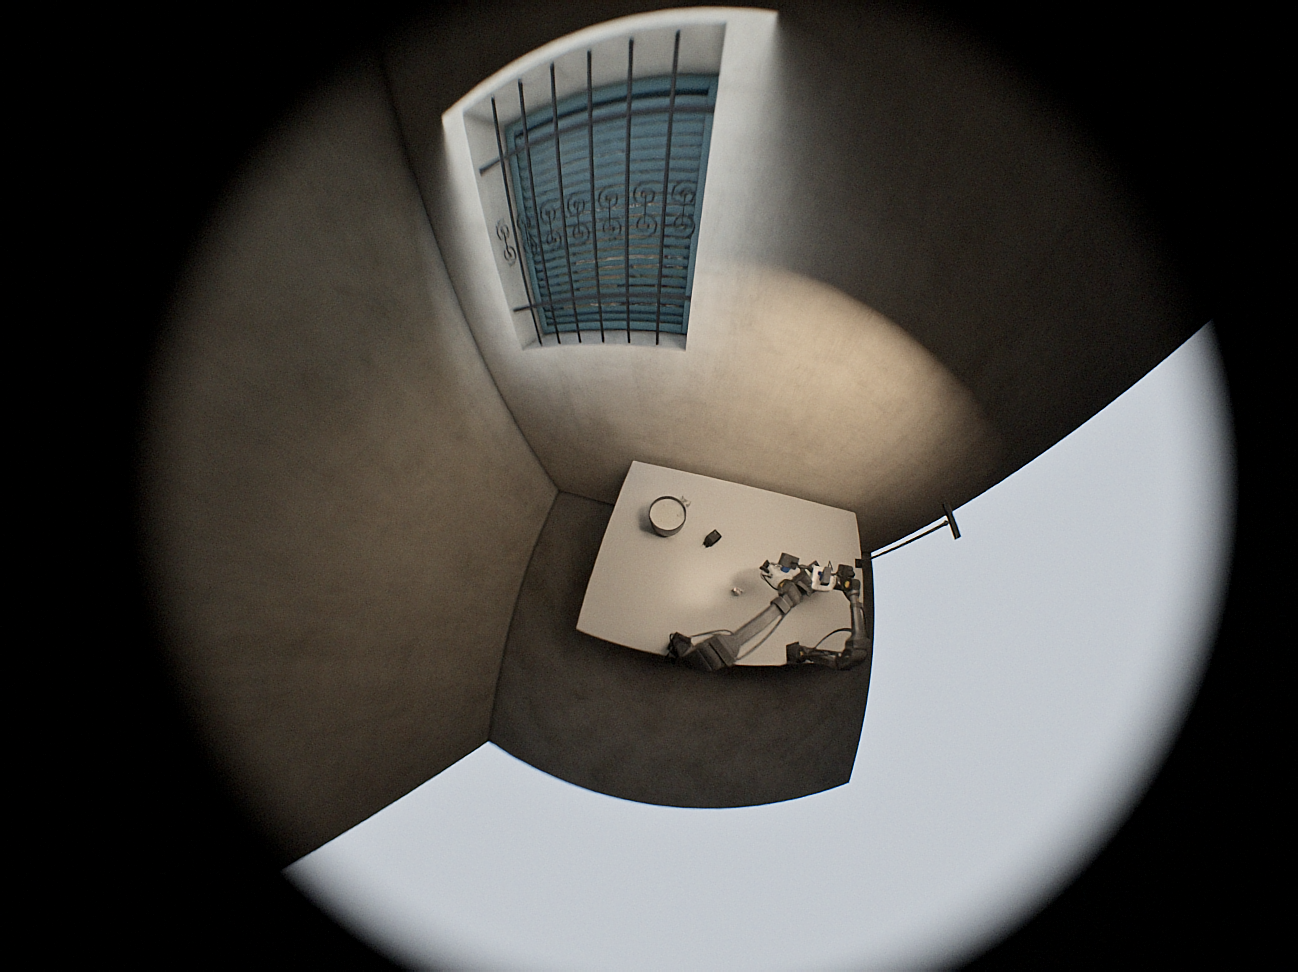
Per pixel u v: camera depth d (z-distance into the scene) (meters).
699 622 0.835
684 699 1.162
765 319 0.517
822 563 1.003
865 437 0.767
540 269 0.499
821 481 1.113
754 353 0.634
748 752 0.863
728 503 1.153
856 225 0.173
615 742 0.878
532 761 0.596
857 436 0.781
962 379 0.320
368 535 0.272
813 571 0.729
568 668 1.188
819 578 0.701
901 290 0.252
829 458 0.950
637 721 1.018
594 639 1.362
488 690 0.815
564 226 0.294
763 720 1.041
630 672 1.254
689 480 1.206
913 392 0.489
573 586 1.566
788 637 0.799
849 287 0.329
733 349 0.641
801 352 0.575
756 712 1.090
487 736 0.591
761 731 0.979
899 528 1.329
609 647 1.345
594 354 0.735
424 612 0.506
